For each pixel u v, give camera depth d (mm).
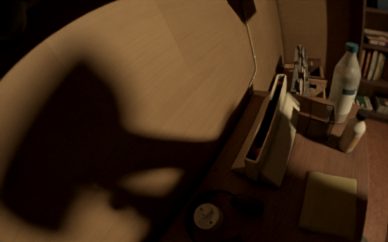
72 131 163
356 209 154
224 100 445
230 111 490
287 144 343
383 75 492
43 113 128
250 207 245
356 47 170
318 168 274
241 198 267
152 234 317
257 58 626
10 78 85
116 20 172
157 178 299
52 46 118
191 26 285
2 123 84
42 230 121
